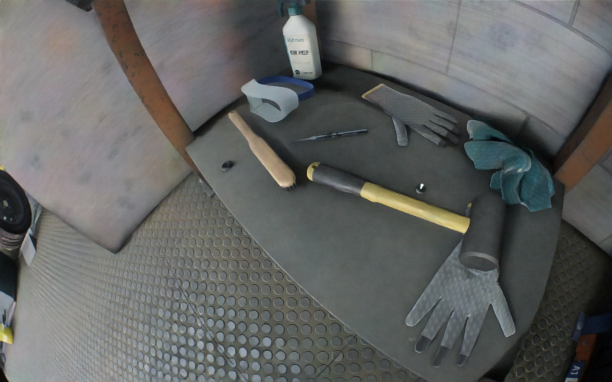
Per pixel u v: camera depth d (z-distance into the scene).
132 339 0.311
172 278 0.436
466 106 0.513
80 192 0.307
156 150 0.500
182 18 0.372
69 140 0.242
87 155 0.305
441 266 0.277
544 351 0.290
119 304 0.362
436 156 0.398
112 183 0.401
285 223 0.334
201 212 0.553
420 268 0.286
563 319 0.321
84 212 0.329
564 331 0.302
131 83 0.272
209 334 0.364
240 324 0.386
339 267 0.293
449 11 0.370
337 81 0.560
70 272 0.373
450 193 0.351
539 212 0.315
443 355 0.207
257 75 0.676
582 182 0.376
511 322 0.216
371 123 0.455
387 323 0.246
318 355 0.354
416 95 0.511
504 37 0.332
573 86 0.283
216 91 0.585
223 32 0.492
